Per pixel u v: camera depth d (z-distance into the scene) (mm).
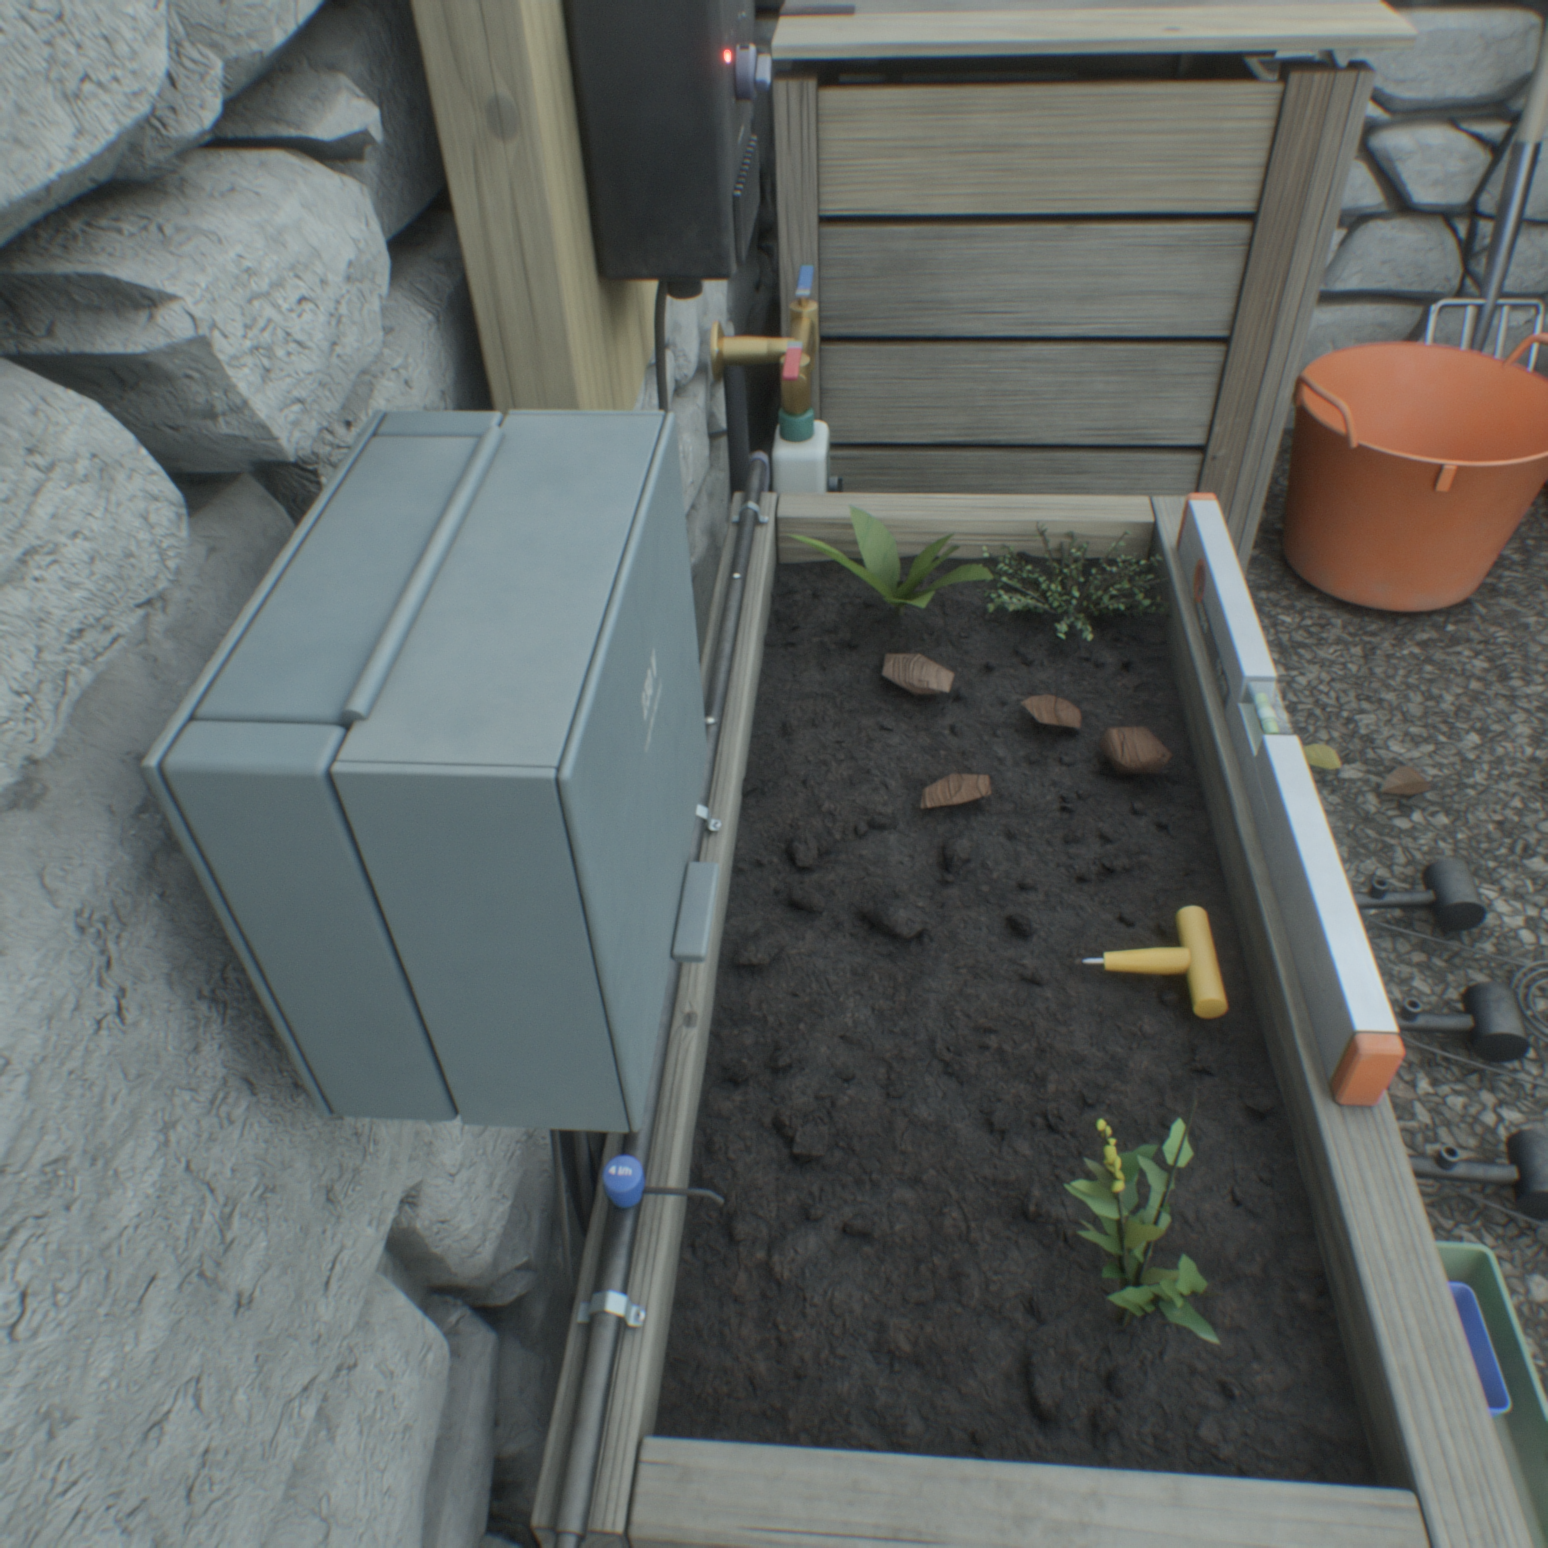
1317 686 1894
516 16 497
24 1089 339
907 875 948
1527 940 1528
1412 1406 612
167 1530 410
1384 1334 638
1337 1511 580
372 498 425
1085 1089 801
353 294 459
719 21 553
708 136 582
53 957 351
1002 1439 649
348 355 451
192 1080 414
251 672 356
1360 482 1855
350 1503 549
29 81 298
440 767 324
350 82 501
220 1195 431
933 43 1410
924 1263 724
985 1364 682
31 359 361
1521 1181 1237
